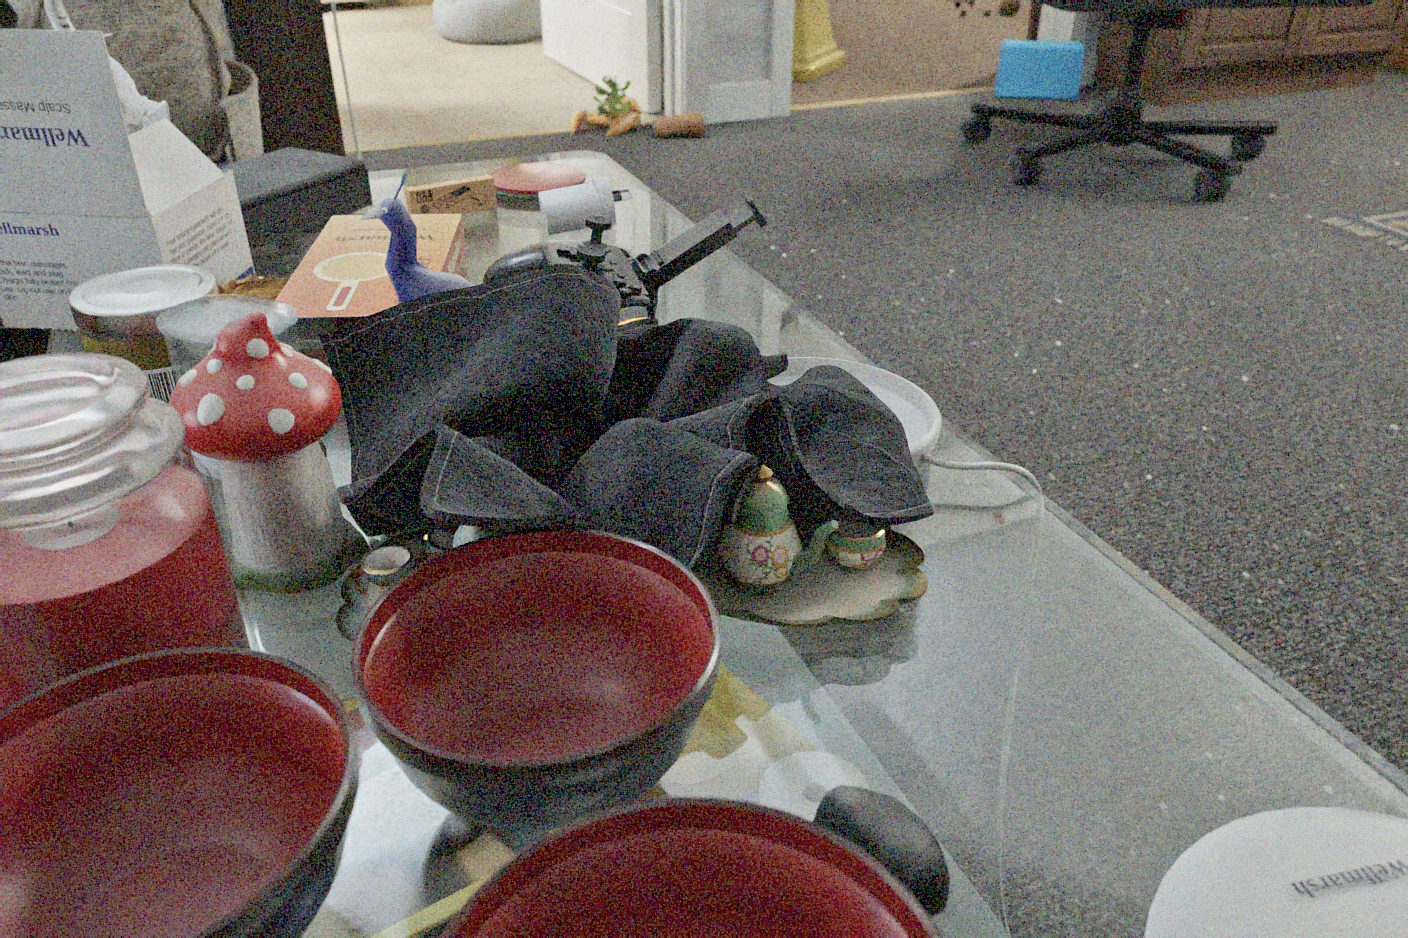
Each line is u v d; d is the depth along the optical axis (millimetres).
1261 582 1176
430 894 632
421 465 460
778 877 291
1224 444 1432
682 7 2712
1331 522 1276
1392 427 1474
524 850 275
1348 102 3143
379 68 3450
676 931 300
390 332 567
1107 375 1606
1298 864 346
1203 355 1667
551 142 2702
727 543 482
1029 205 2297
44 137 678
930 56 3687
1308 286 1915
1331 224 2205
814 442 572
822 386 585
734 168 2518
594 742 408
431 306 560
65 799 354
